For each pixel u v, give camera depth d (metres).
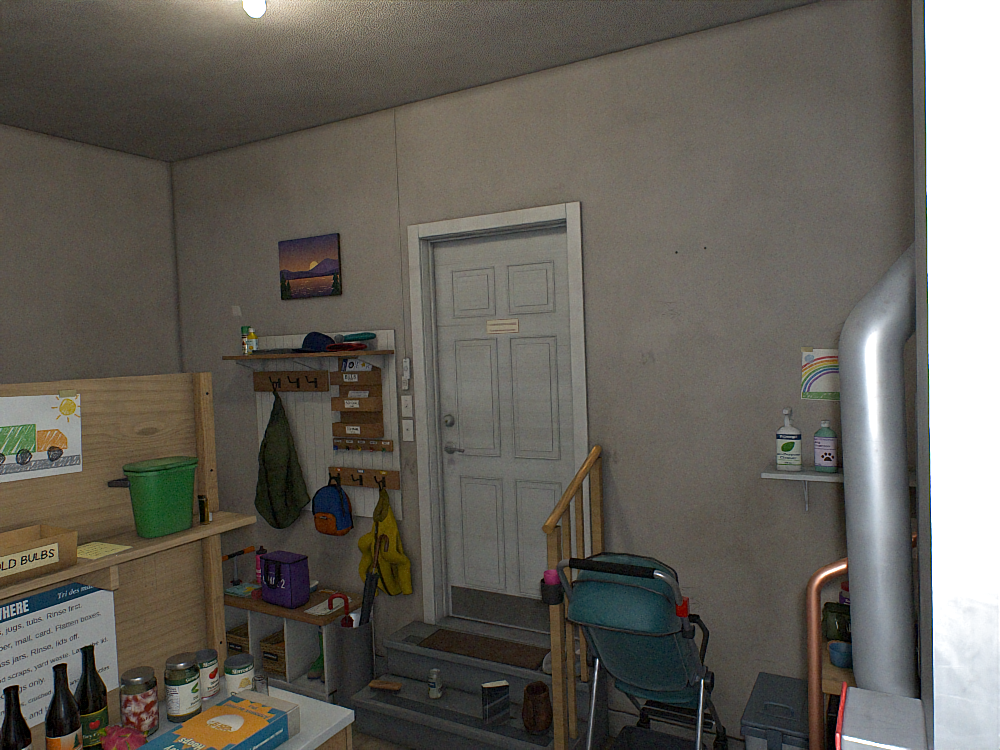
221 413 4.441
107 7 2.510
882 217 2.606
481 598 3.671
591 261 3.174
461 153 3.477
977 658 0.359
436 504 3.712
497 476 3.585
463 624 3.666
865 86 2.610
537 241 3.404
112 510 1.778
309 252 3.976
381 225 3.743
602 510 3.179
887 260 2.605
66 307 3.966
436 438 3.716
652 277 3.041
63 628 1.669
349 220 3.848
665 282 3.015
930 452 0.366
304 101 3.525
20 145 3.766
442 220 3.552
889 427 0.871
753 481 2.882
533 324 3.438
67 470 1.682
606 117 3.103
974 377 0.353
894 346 0.870
